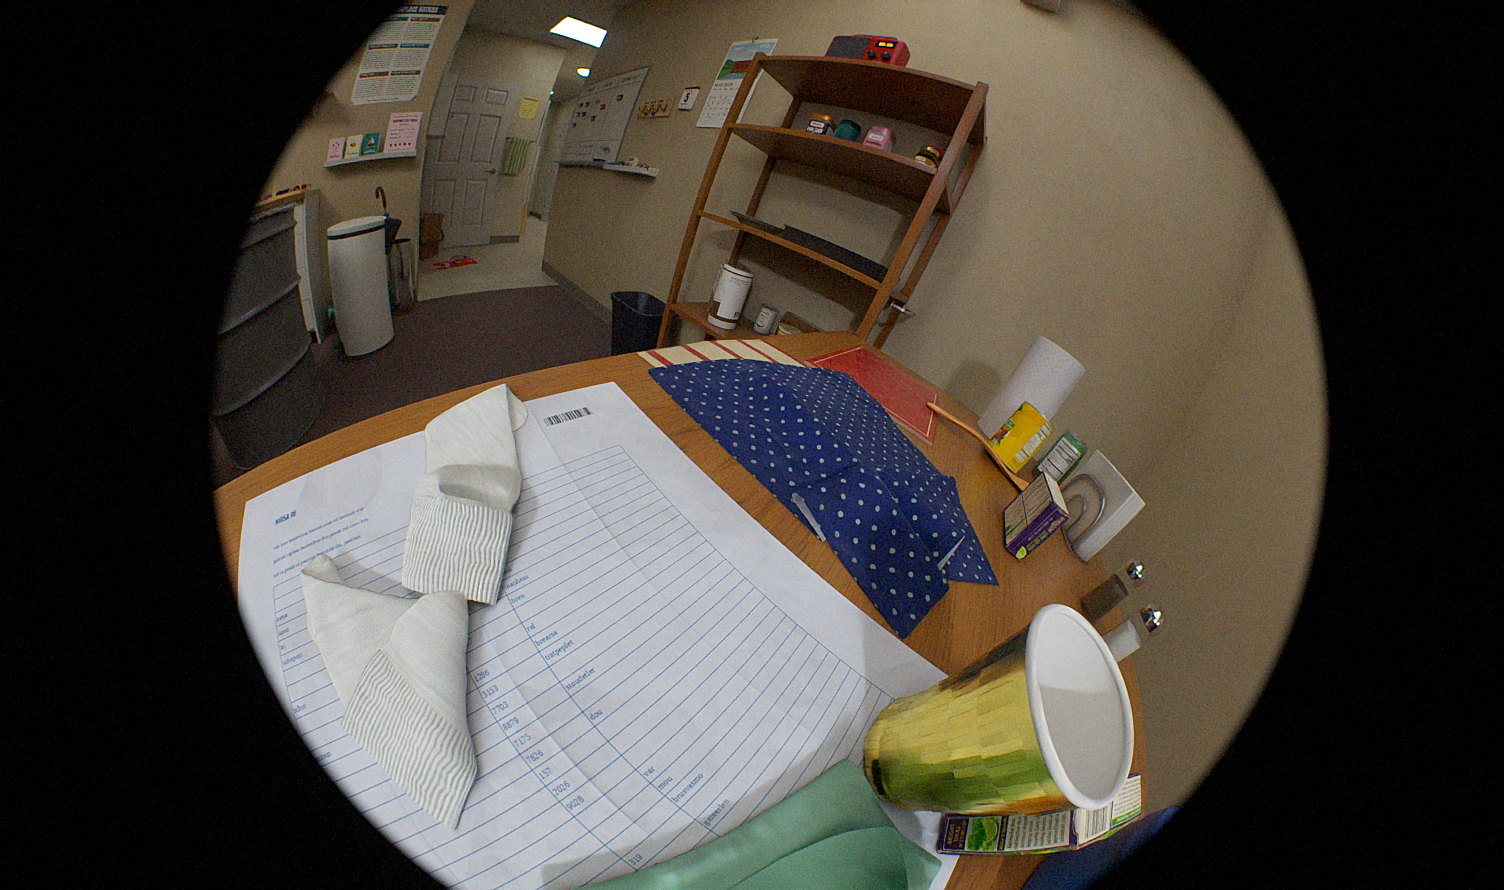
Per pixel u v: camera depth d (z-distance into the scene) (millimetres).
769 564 167
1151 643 298
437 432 127
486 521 100
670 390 265
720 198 1234
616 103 1342
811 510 203
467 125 1426
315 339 585
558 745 63
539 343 1497
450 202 1871
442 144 1349
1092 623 208
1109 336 632
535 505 136
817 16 647
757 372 324
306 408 392
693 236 1023
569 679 85
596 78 1370
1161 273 446
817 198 1021
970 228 788
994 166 660
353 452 88
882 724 99
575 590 115
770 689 112
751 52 854
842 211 993
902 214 889
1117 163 400
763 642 130
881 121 783
